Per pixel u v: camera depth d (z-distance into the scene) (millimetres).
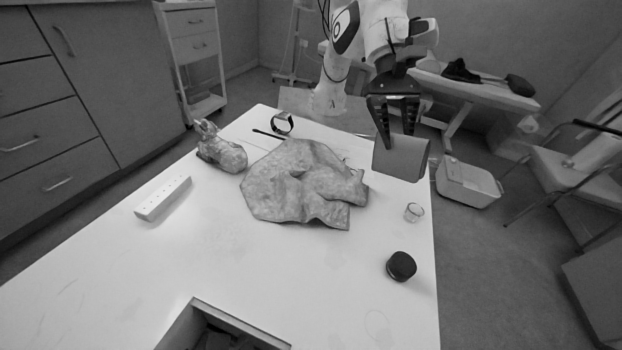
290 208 401
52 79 869
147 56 1175
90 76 978
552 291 1272
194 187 441
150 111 1299
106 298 288
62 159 986
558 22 1935
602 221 1508
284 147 573
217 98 2001
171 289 308
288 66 2968
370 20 416
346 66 864
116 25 1002
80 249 325
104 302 285
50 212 1068
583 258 1224
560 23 1935
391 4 398
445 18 2162
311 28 2602
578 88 2067
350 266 376
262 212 419
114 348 256
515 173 2144
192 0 1457
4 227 887
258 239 383
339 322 313
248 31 2649
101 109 1061
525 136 1928
